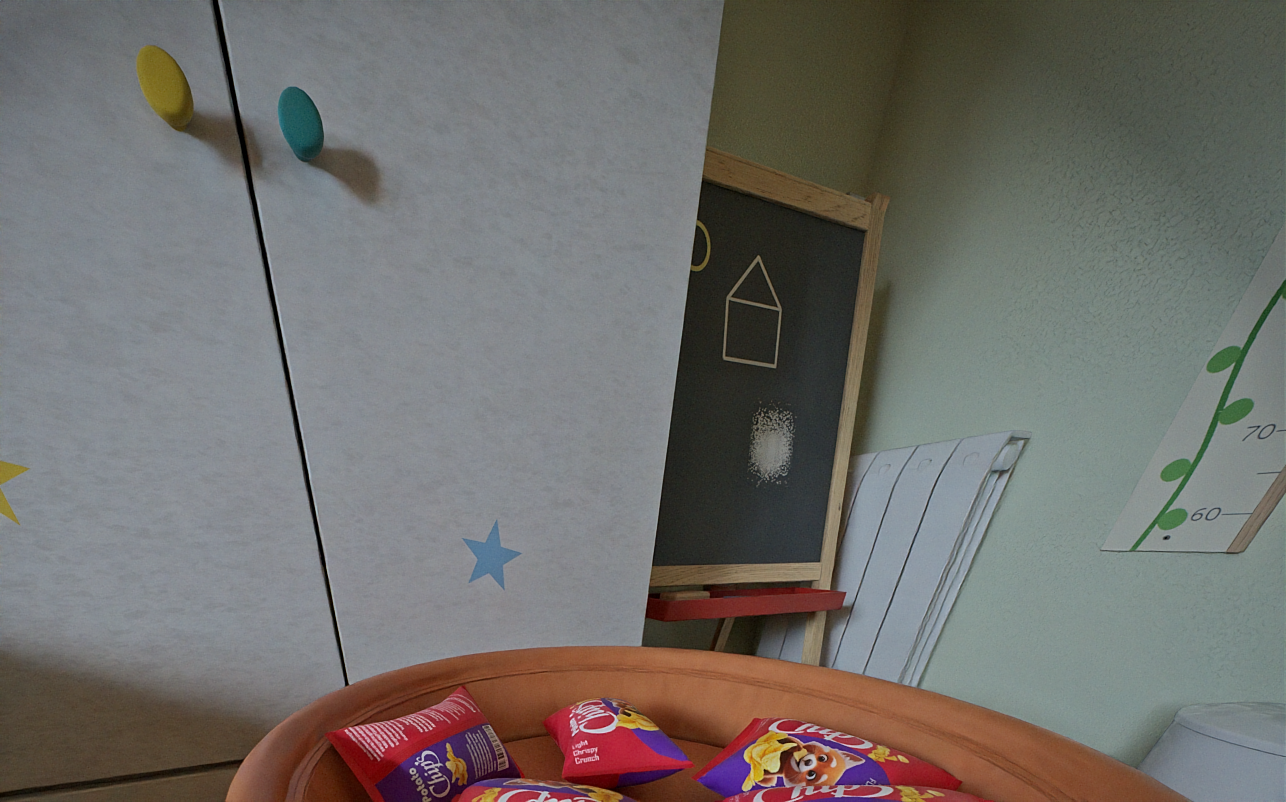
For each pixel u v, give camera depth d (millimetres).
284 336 420
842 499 961
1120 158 719
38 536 421
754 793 333
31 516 414
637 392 549
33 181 337
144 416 411
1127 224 725
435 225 423
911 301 983
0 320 359
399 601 559
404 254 424
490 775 426
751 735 443
